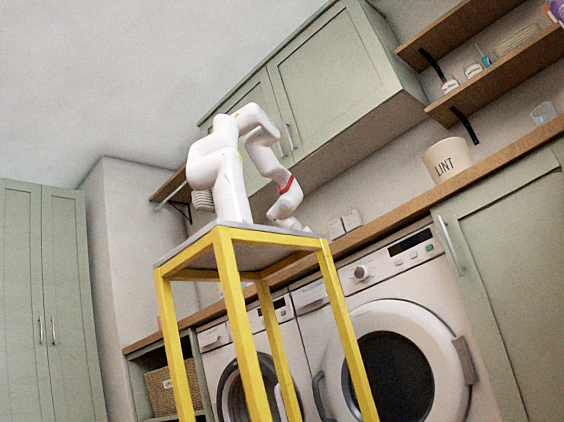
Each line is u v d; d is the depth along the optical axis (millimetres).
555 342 867
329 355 1285
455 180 1084
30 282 2185
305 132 1917
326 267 1149
